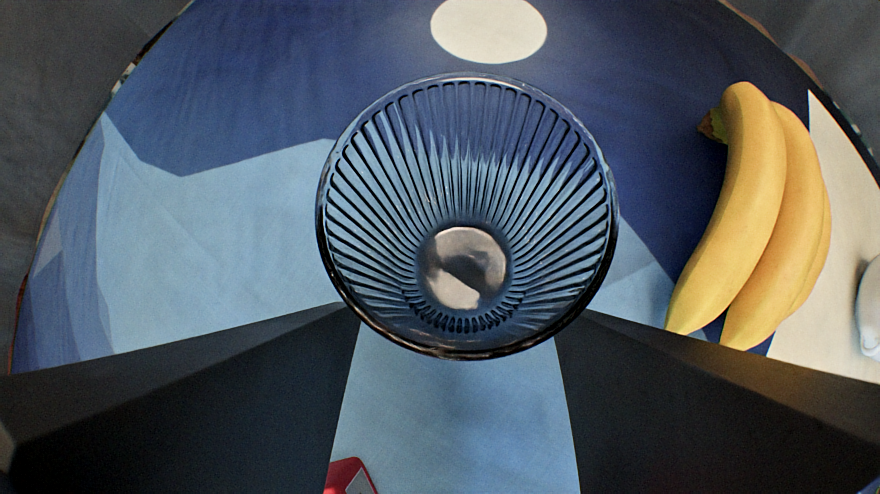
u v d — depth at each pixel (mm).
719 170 195
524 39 235
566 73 224
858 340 139
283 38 263
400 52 242
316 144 229
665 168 200
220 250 218
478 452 173
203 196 231
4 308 219
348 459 173
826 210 111
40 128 213
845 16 102
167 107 263
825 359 146
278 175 226
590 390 69
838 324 150
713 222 131
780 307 106
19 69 144
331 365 79
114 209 243
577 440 71
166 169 243
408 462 175
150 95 274
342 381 87
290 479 51
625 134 208
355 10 261
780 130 107
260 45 265
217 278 213
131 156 255
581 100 218
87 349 213
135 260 226
